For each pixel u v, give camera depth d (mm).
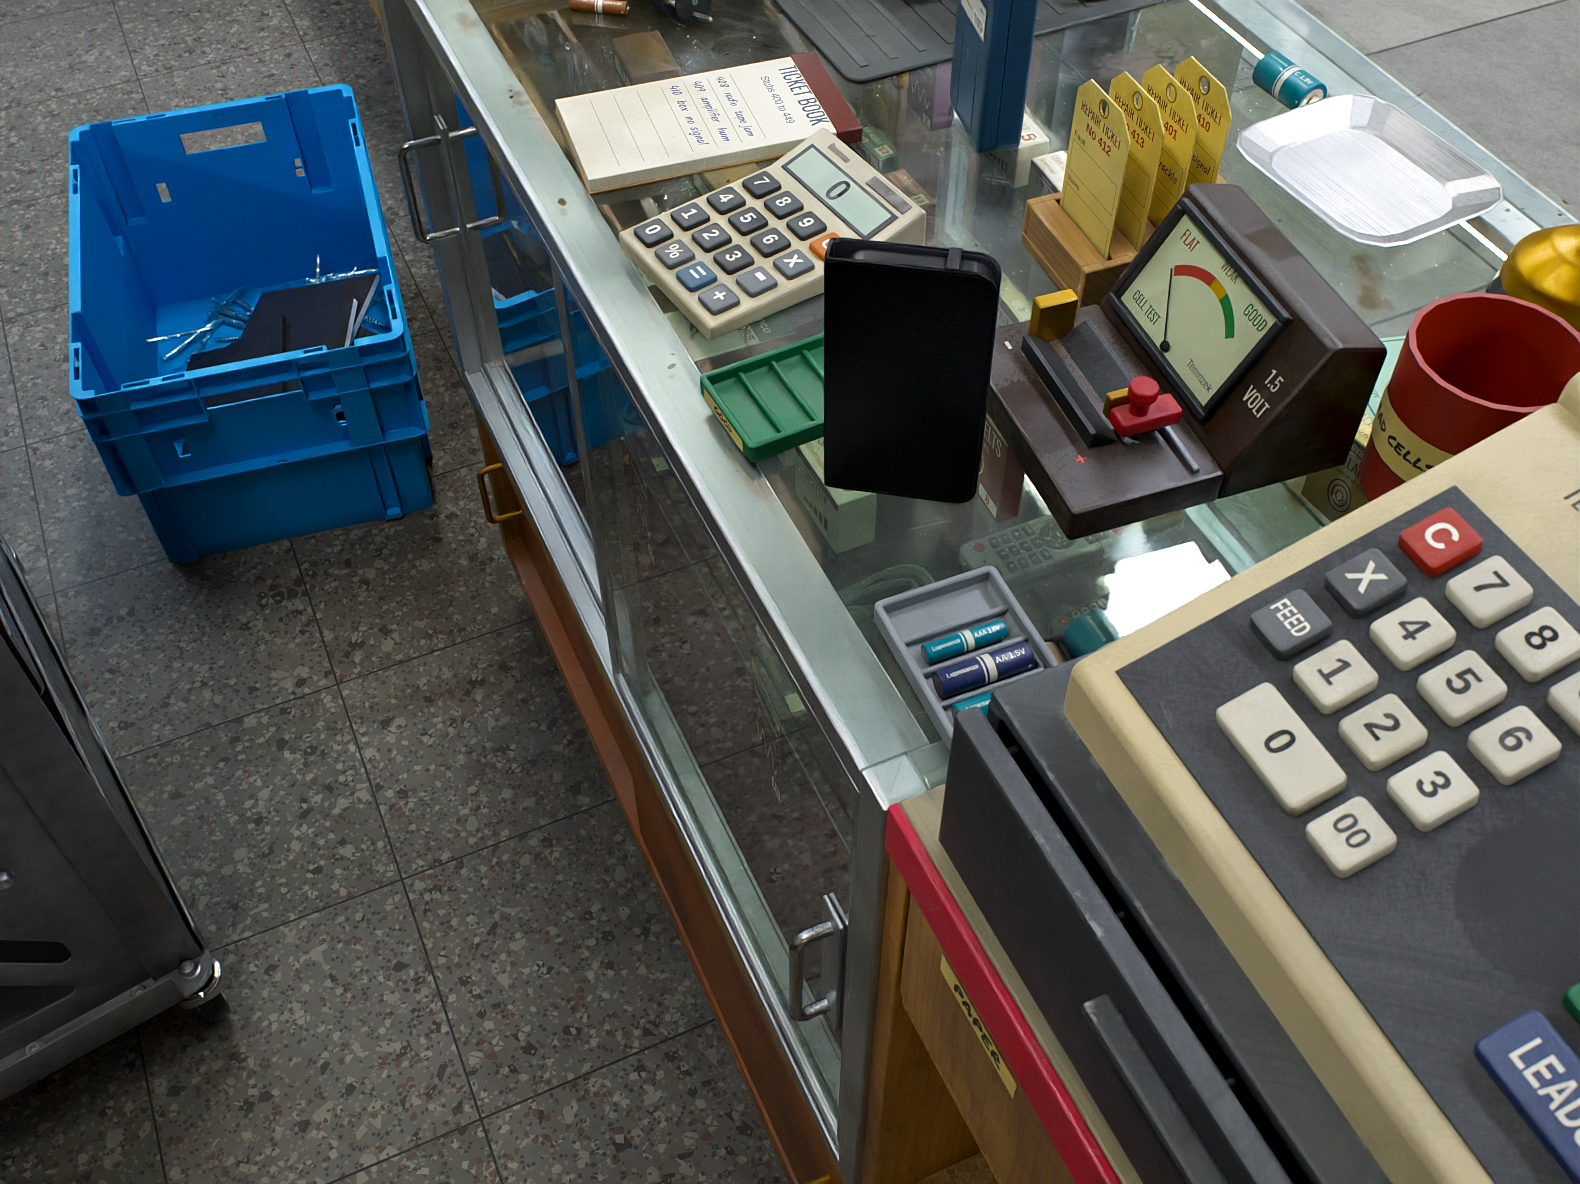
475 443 2178
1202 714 570
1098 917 562
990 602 786
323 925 1690
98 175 2181
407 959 1664
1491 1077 479
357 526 2075
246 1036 1608
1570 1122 461
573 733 1855
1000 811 607
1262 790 548
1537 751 525
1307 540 601
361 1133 1541
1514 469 597
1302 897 524
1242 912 531
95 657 1932
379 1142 1536
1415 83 2772
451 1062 1589
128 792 1607
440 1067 1586
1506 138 2660
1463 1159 469
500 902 1708
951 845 678
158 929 1467
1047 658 751
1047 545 1261
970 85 1032
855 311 747
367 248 2398
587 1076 1579
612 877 1728
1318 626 570
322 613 1977
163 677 1911
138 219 2263
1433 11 2934
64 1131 1543
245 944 1676
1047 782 600
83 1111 1557
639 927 1688
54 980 1432
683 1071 1582
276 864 1740
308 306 2166
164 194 2561
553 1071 1583
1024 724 614
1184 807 553
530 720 1868
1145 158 894
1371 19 2915
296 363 1846
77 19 2921
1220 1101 517
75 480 2132
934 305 735
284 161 2253
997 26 969
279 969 1657
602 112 1061
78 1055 1464
